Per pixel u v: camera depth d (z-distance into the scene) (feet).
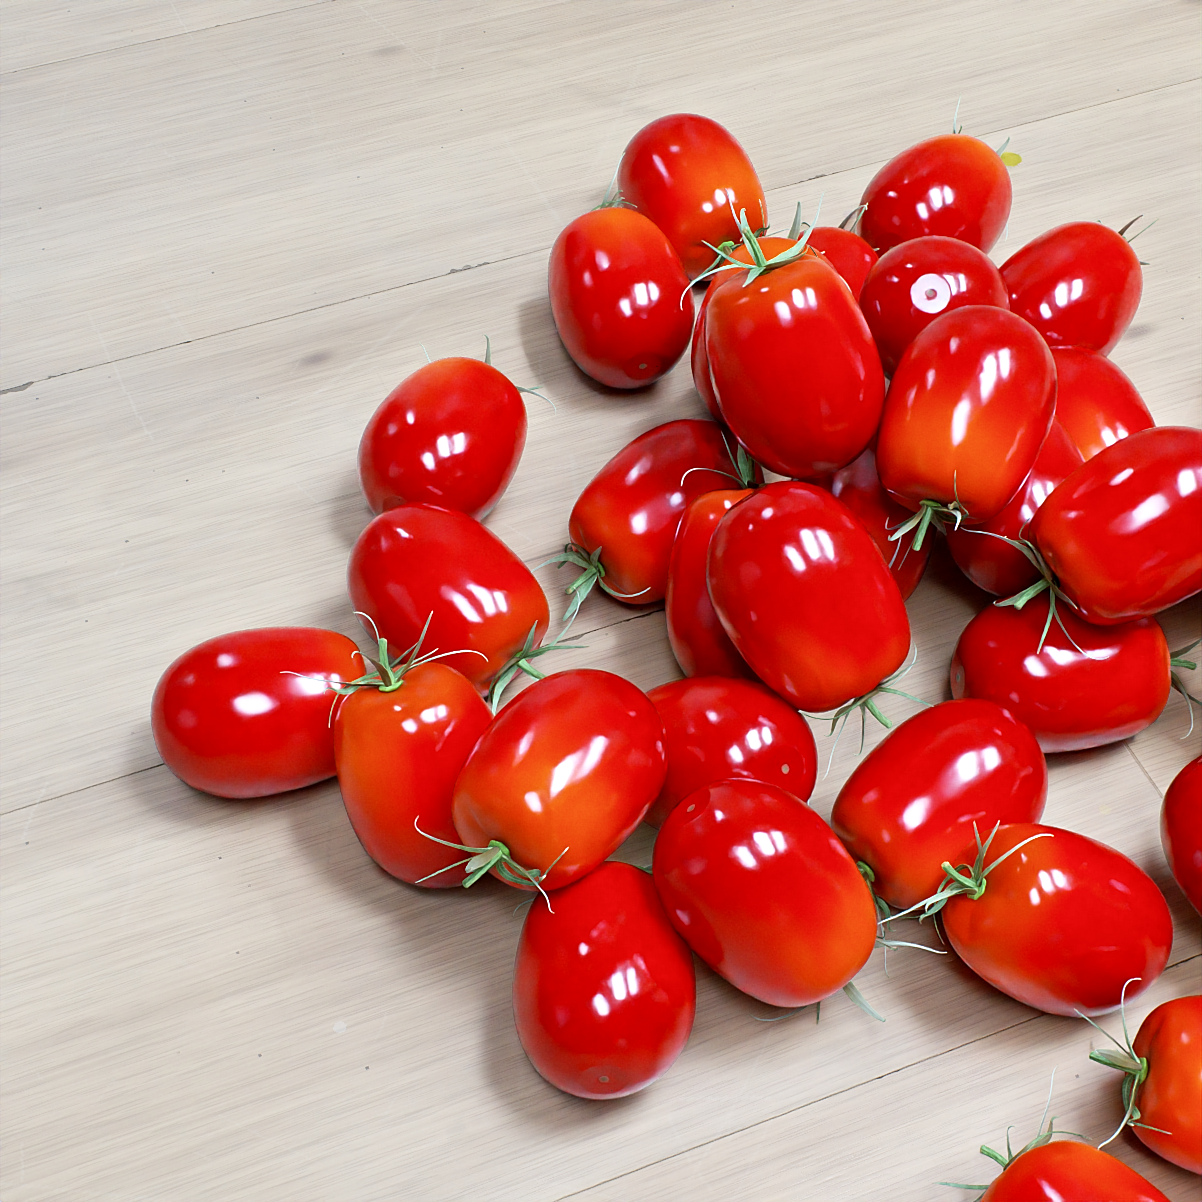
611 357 2.717
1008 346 2.311
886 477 2.345
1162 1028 2.081
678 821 2.118
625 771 2.125
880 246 2.854
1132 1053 2.107
